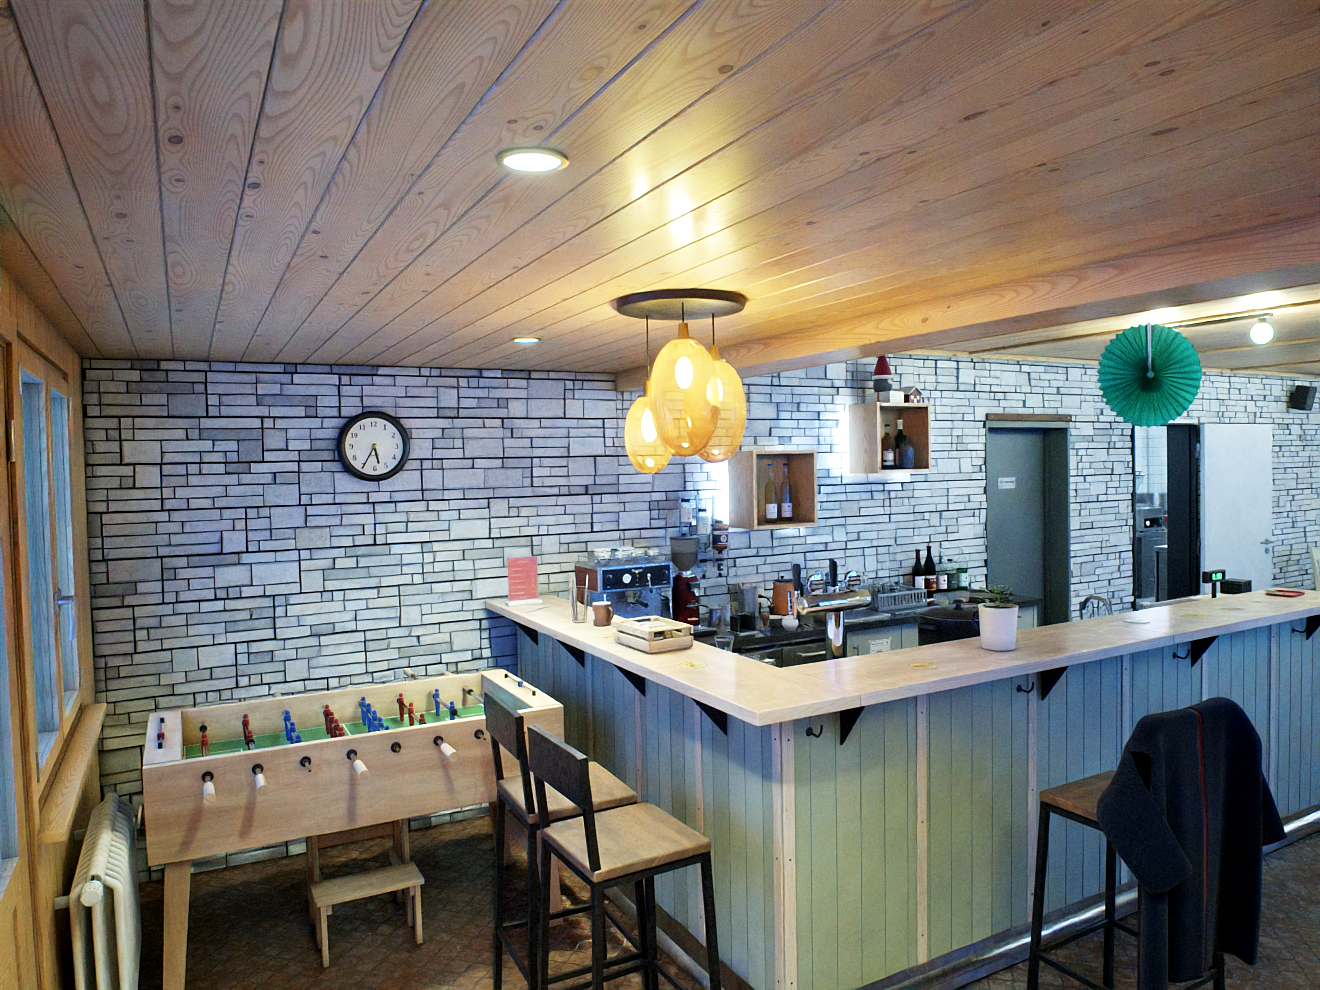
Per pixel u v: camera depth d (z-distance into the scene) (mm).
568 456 4846
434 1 958
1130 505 7125
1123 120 1337
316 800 3028
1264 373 7958
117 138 1318
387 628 4403
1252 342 5873
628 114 1290
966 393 6225
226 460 4049
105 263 2099
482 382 4582
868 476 5811
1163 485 14758
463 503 4560
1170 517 7733
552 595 4729
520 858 4118
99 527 3788
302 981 3125
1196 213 1864
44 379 2691
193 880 3919
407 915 3515
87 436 3767
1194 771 2471
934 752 2929
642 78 1169
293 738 3269
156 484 3890
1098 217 1894
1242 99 1257
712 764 2985
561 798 2801
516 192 1648
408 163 1475
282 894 3787
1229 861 2587
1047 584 6914
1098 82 1199
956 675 2797
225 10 960
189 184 1544
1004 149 1463
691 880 3136
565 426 4810
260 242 1953
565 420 4804
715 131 1365
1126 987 2974
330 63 1098
